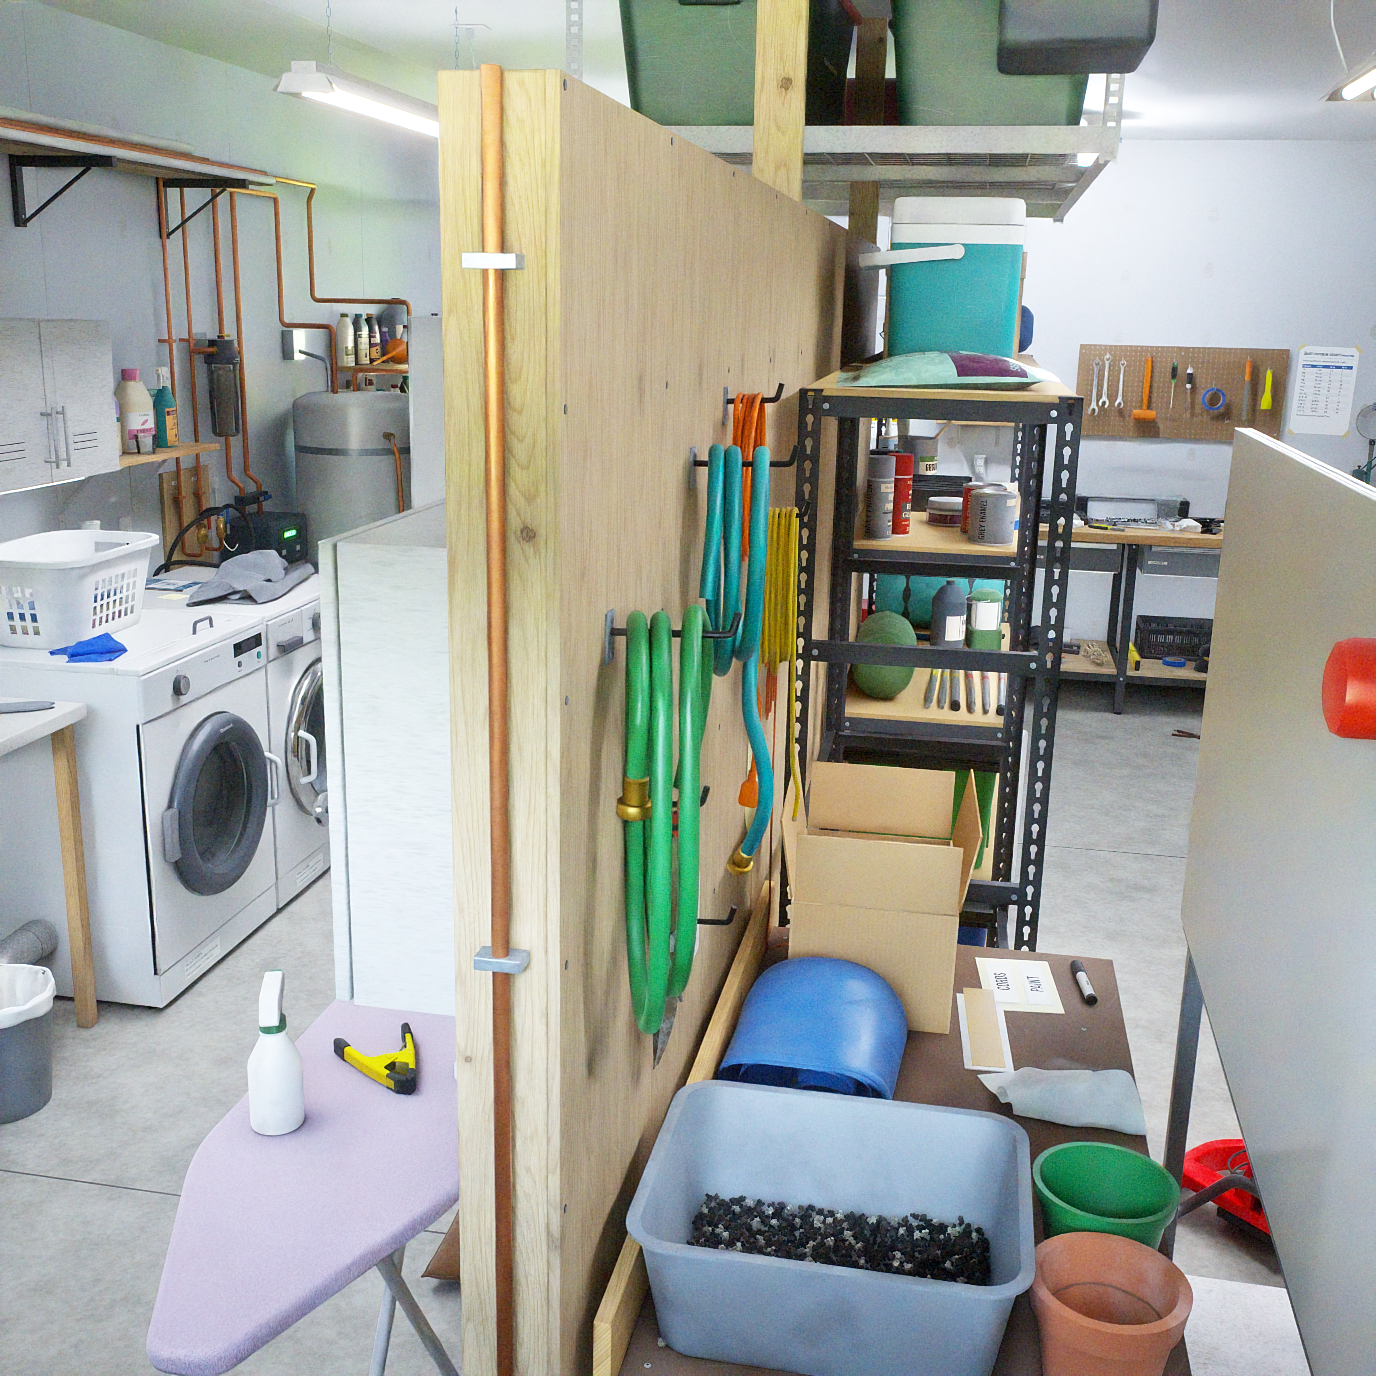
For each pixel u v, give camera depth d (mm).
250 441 5902
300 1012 4117
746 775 2439
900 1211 1772
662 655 1370
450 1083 2047
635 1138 1730
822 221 2970
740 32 3276
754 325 2194
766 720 2643
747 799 2131
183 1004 4148
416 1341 2832
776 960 2497
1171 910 4948
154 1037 3962
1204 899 2323
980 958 2519
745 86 3311
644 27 3322
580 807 1368
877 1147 1770
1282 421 7544
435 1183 1815
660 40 3323
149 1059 3848
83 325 4223
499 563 1228
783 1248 1696
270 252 5960
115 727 3891
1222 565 2383
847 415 2460
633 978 1546
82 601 4022
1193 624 7737
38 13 4431
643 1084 1755
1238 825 2079
